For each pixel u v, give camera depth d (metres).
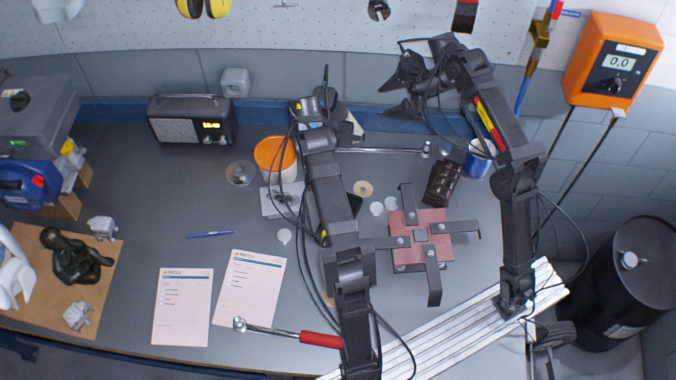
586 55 1.117
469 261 1.307
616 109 1.232
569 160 1.608
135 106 1.478
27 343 2.015
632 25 1.049
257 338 1.195
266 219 1.366
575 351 2.052
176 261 1.297
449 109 1.448
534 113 1.428
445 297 1.255
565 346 2.066
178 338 1.187
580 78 1.167
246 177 1.427
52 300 1.218
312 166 0.882
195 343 1.182
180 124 1.390
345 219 0.828
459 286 1.271
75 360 1.994
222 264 1.295
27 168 1.056
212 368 1.823
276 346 1.186
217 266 1.292
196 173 1.442
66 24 1.179
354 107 1.458
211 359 1.163
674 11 1.027
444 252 1.241
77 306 1.150
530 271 1.078
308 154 0.890
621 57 1.079
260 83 1.405
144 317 1.212
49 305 1.210
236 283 1.268
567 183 1.725
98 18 1.168
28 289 1.212
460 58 0.981
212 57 1.323
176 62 1.341
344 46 1.241
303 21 1.178
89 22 1.178
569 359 2.033
